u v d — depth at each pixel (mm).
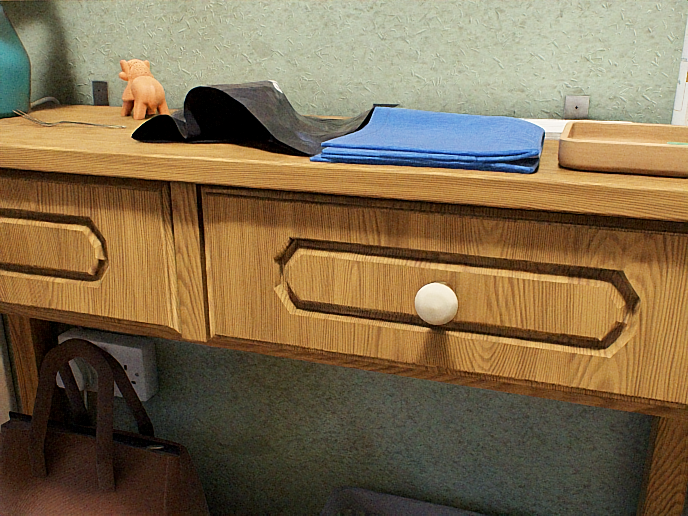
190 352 978
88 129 663
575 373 491
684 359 464
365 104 789
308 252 530
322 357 580
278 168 502
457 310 505
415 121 593
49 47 897
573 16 694
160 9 832
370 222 505
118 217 575
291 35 791
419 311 485
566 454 843
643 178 451
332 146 511
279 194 525
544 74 719
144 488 820
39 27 893
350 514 977
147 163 536
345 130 596
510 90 734
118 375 838
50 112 802
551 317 484
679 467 741
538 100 729
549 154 539
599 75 703
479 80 741
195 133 584
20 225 611
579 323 479
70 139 600
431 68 753
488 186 458
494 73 734
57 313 634
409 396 888
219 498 1047
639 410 507
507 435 861
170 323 592
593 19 689
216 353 964
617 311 469
